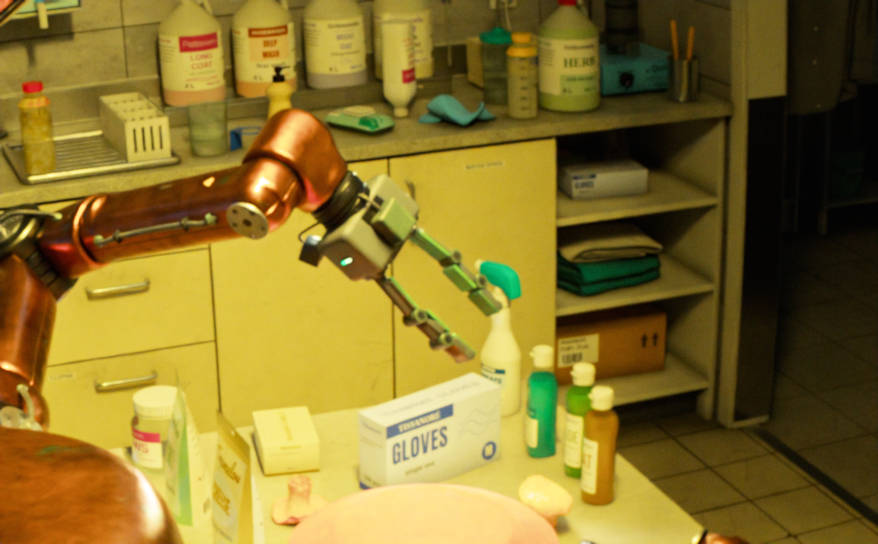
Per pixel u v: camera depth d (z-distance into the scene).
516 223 3.807
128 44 4.102
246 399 3.838
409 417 2.192
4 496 1.246
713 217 3.949
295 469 2.330
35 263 1.771
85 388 3.754
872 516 3.523
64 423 3.775
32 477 1.278
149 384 3.779
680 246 4.153
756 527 3.563
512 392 2.425
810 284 5.006
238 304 3.750
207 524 2.216
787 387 4.272
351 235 1.583
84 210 1.728
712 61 3.881
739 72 3.738
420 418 2.201
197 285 3.715
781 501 3.663
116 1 4.057
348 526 1.601
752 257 3.897
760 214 3.858
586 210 3.895
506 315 2.397
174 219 1.620
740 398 4.039
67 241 1.731
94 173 3.600
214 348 3.777
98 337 3.716
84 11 4.052
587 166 4.034
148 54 4.120
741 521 3.601
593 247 3.986
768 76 3.729
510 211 3.793
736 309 3.952
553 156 3.764
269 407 3.856
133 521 1.209
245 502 2.032
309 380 3.851
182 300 3.721
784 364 4.423
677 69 3.801
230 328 3.767
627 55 3.961
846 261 5.178
